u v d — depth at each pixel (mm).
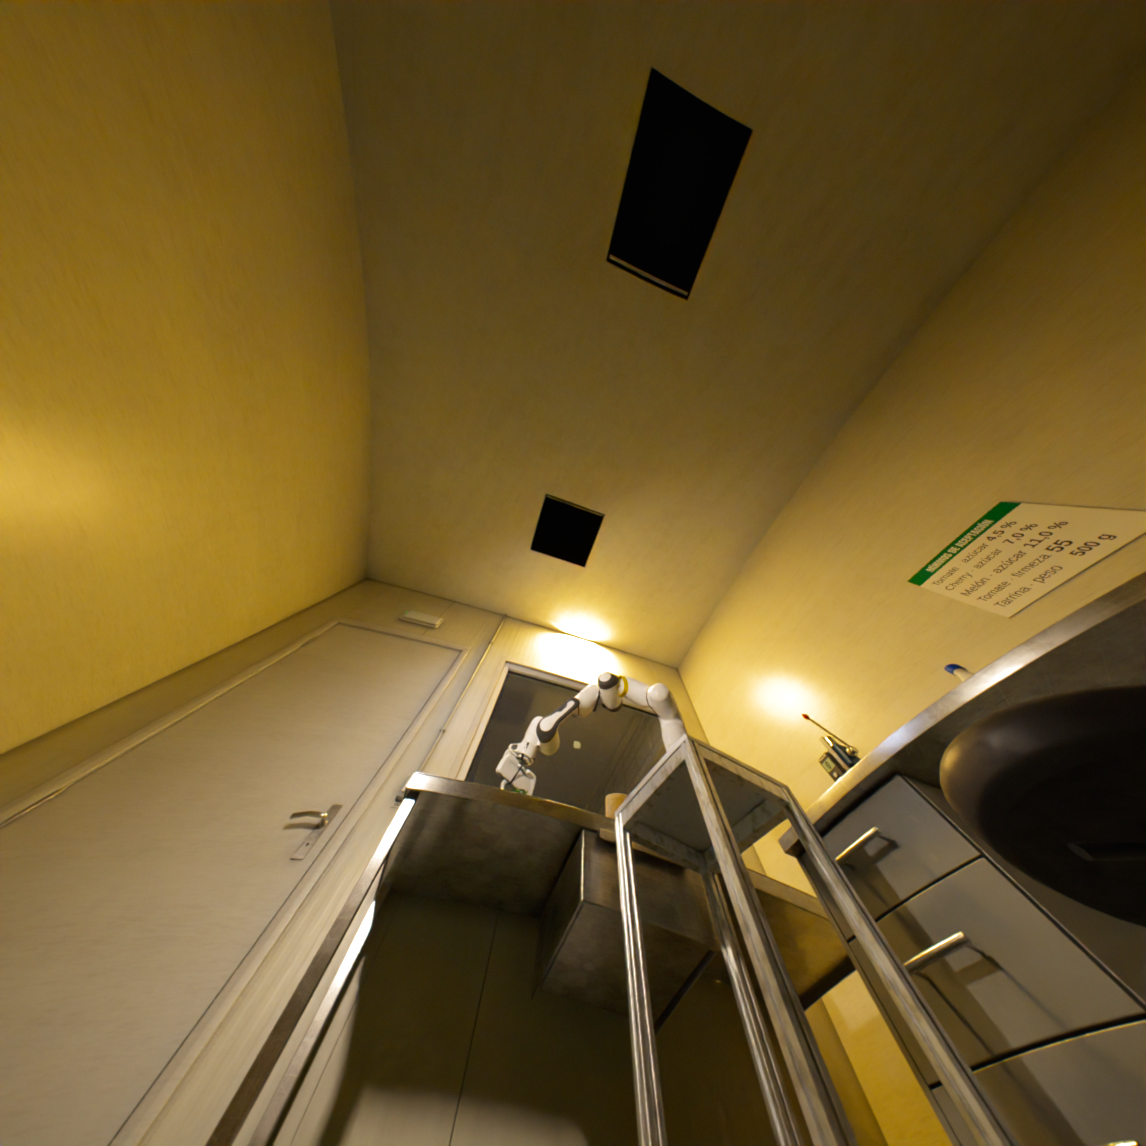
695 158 1743
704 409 2166
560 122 1741
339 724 1687
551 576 2758
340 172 1793
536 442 2288
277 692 1760
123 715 1568
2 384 1128
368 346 2116
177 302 1350
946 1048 654
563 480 2394
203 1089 998
